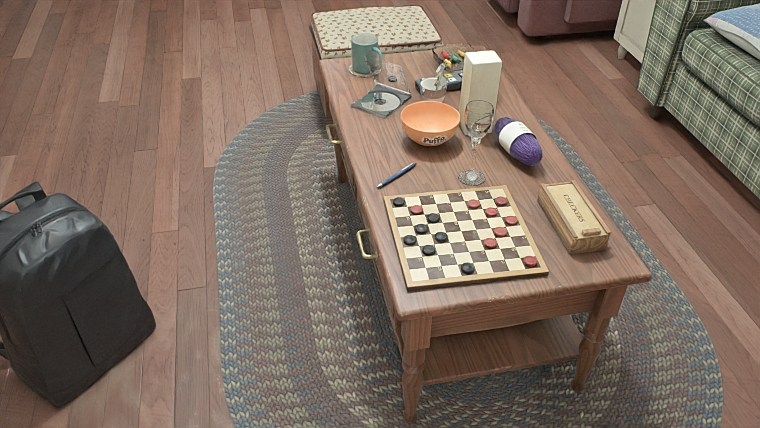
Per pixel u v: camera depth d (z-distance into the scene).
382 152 1.744
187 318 1.895
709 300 1.976
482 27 3.403
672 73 2.531
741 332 1.883
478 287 1.377
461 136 1.808
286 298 1.953
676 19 2.425
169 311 1.914
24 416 1.646
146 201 2.294
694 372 1.771
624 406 1.687
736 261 2.105
